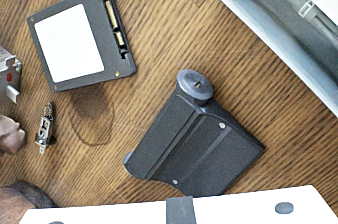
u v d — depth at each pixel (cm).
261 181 29.1
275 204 13.5
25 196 44.3
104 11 30.7
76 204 43.3
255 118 27.6
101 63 32.7
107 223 13.3
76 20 32.6
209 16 26.9
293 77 25.1
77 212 14.2
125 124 34.7
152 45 30.3
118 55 31.4
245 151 28.2
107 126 36.1
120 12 30.8
